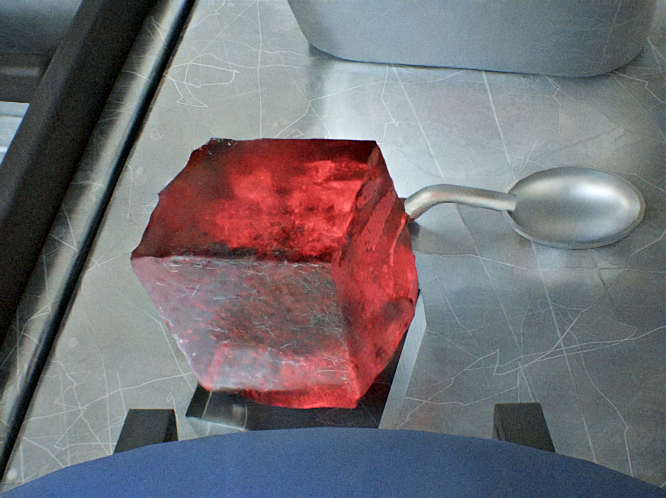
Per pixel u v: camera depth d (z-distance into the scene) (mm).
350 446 63
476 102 344
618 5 305
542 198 315
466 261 312
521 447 66
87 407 303
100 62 367
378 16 331
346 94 353
